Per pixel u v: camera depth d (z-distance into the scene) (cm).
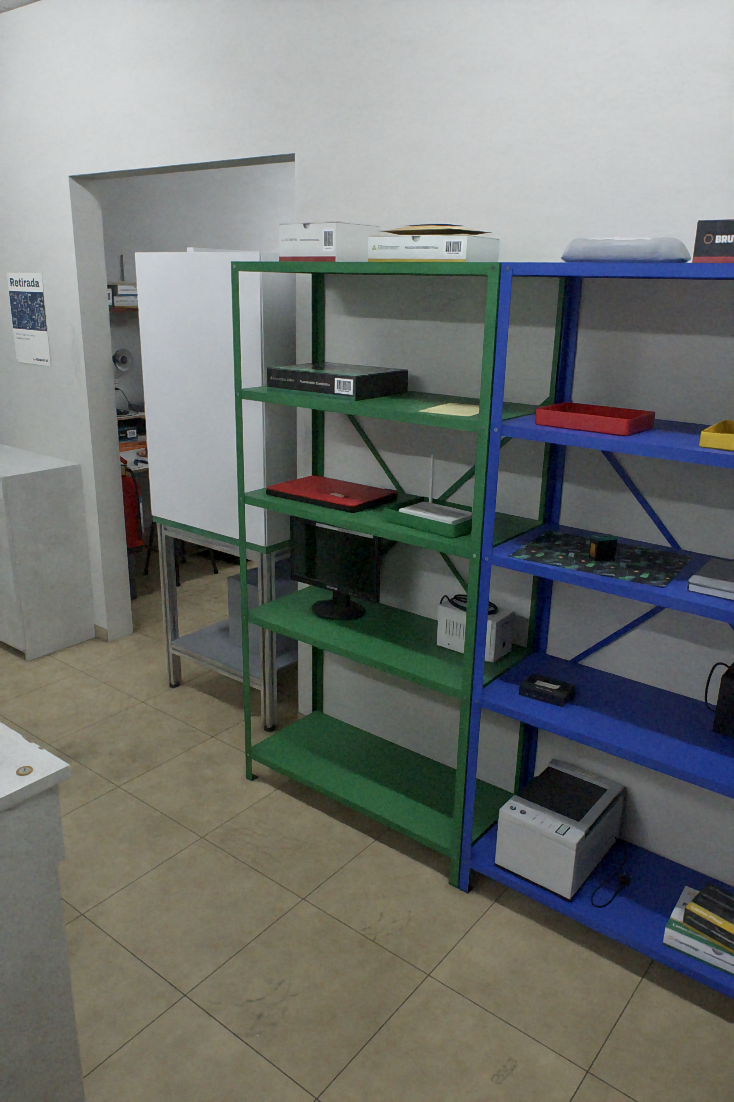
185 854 263.0
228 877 253.3
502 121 226.4
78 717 343.3
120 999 209.7
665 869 243.2
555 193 222.1
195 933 231.3
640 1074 192.7
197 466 320.3
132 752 318.9
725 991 203.3
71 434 391.6
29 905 141.5
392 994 212.9
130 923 234.4
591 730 212.8
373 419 278.3
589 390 229.3
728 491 212.8
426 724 296.2
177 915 237.7
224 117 287.1
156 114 307.1
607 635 243.7
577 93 212.5
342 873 256.1
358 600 296.5
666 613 230.9
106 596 408.3
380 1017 206.2
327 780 282.9
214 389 304.1
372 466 283.4
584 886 235.5
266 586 314.8
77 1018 204.0
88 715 345.1
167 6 291.2
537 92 218.7
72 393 383.1
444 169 240.5
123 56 310.5
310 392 248.0
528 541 226.7
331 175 265.3
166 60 297.6
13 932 140.1
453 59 230.9
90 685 370.4
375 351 271.1
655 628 233.9
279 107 271.6
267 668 325.9
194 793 294.3
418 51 236.7
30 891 141.1
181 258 298.3
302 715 335.6
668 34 196.4
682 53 195.6
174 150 305.8
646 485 225.7
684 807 241.5
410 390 266.2
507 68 222.1
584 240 196.2
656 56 199.1
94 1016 204.7
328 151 263.9
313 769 289.1
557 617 252.7
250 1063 193.3
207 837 271.3
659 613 232.1
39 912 143.5
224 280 287.9
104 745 323.2
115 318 526.8
